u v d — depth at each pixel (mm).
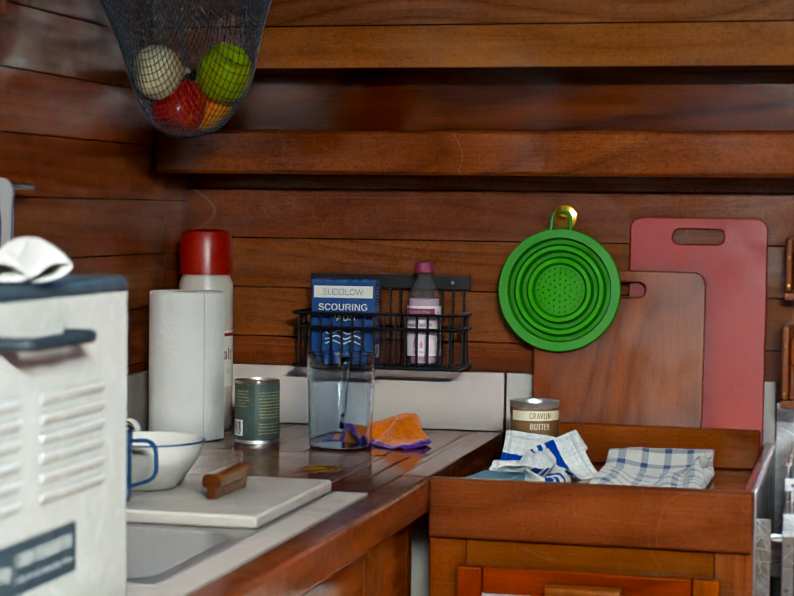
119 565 1667
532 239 3074
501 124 3123
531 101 3110
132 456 2229
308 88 3200
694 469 2745
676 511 2505
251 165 3062
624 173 2920
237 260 3248
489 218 3139
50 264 1470
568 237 3060
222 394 2983
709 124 3042
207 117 2694
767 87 3018
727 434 2969
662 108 3059
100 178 2893
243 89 2719
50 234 2722
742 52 2868
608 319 3041
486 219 3140
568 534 2541
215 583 1837
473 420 3146
